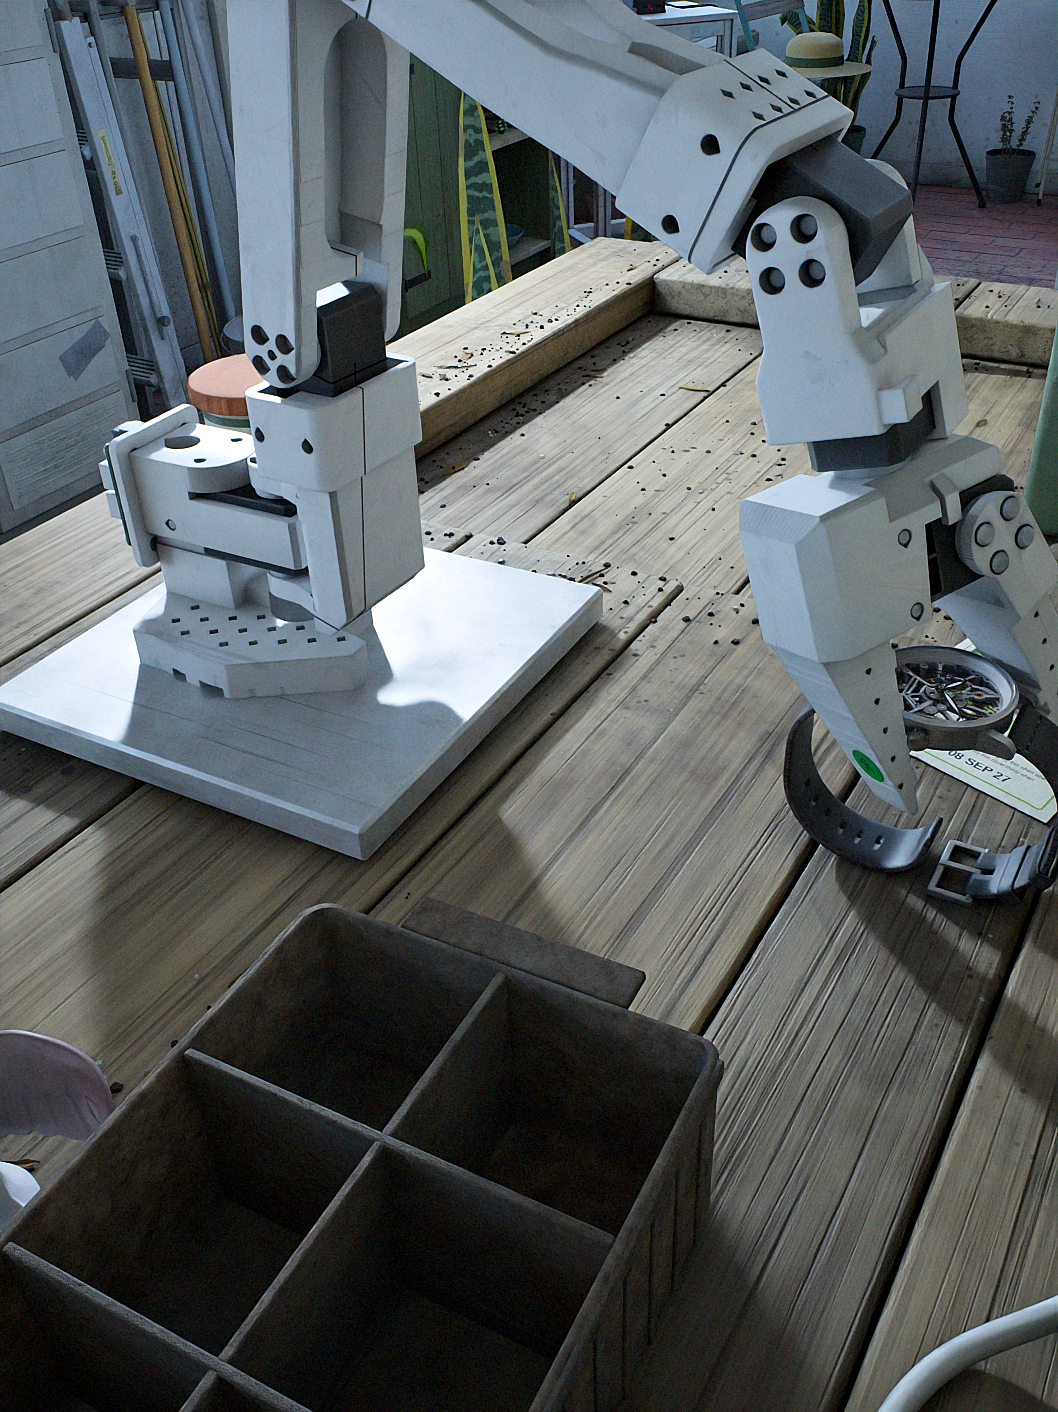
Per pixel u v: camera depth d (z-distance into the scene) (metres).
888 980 0.359
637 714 0.472
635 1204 0.242
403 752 0.431
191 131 2.806
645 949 0.373
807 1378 0.268
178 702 0.462
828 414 0.301
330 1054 0.337
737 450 0.742
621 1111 0.300
